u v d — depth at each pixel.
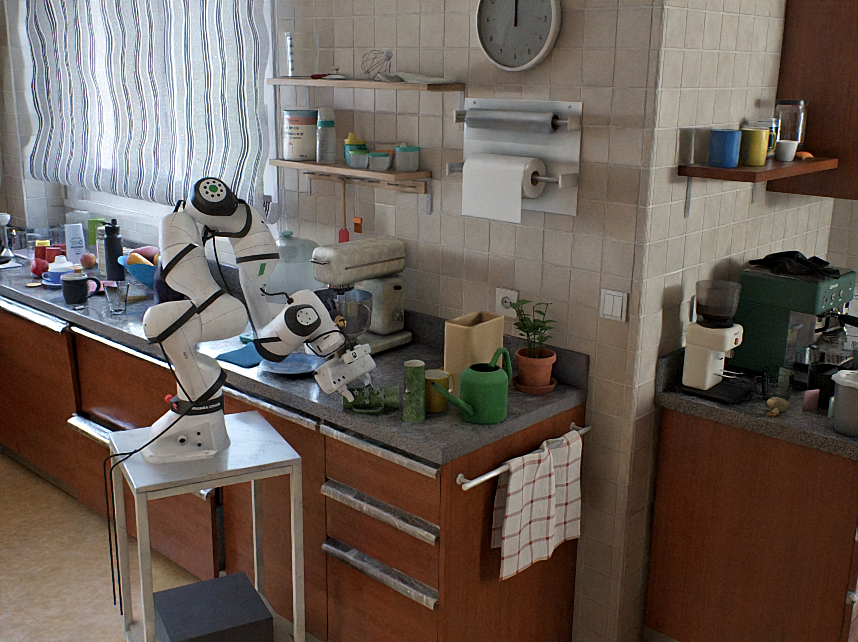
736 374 2.639
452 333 2.533
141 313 3.424
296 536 2.420
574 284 2.669
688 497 2.693
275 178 3.491
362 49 3.071
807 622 2.516
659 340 2.655
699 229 2.705
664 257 2.582
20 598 3.157
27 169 4.484
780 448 2.477
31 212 4.537
